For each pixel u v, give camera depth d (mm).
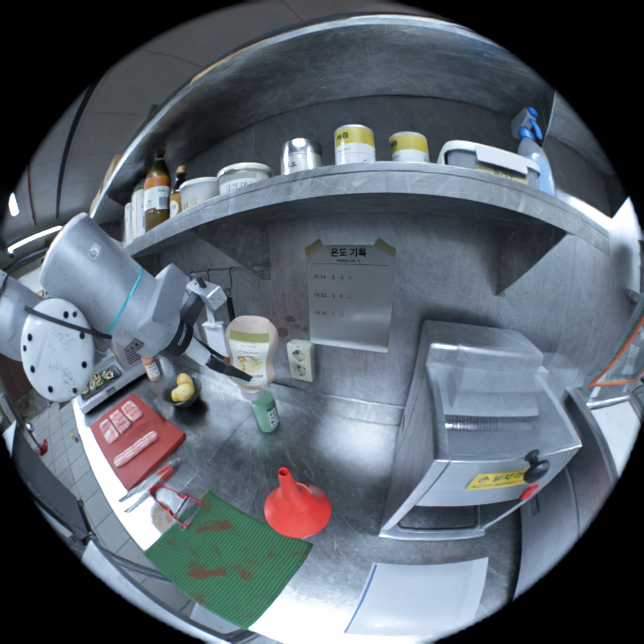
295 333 588
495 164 132
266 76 182
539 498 134
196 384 712
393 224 393
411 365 496
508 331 313
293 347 563
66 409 1094
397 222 388
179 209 400
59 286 77
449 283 393
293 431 576
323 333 549
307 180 180
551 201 84
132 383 734
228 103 251
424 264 401
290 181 186
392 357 508
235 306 637
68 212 870
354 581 165
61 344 78
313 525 281
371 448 502
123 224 794
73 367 90
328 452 501
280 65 152
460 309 402
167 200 421
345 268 465
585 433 94
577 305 238
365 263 444
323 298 513
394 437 529
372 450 495
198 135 354
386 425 577
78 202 883
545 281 280
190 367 885
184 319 252
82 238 88
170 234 279
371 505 341
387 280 440
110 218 677
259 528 285
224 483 388
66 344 84
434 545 206
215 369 266
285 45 93
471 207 219
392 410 551
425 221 365
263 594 127
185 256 649
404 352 491
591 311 207
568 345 280
